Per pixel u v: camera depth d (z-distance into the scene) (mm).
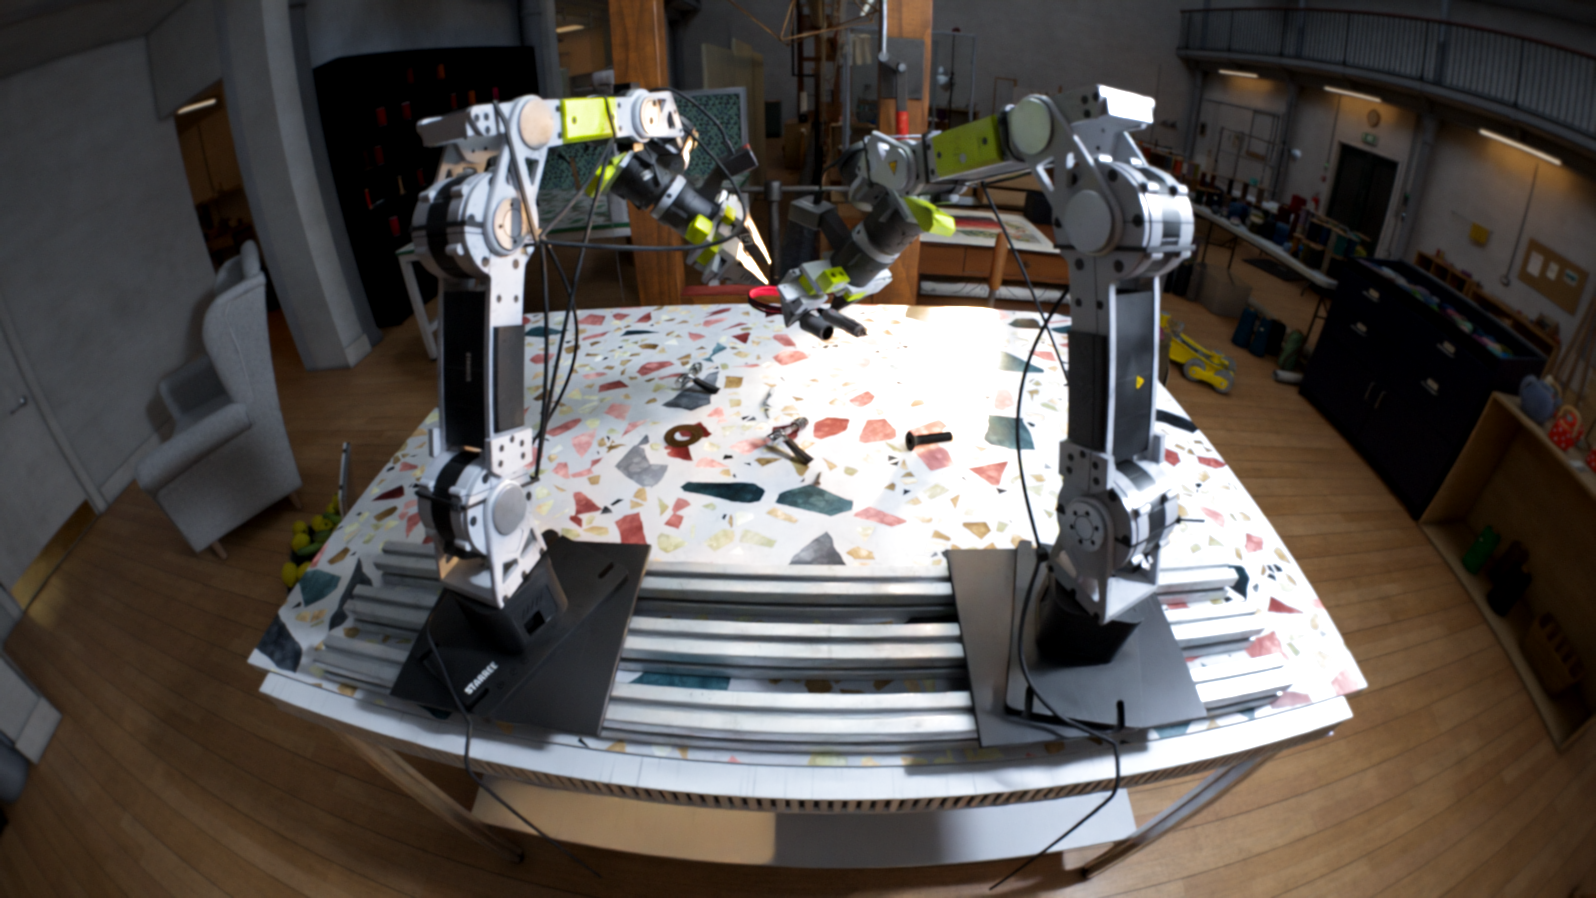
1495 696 975
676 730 446
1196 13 9082
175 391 1898
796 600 565
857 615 578
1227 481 741
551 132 384
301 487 2108
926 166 474
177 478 1406
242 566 1684
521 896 958
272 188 2308
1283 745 431
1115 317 350
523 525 455
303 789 1048
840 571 581
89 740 863
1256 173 8819
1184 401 2603
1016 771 438
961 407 902
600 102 437
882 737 440
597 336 1142
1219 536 649
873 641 519
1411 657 1236
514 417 428
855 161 596
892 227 579
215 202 5532
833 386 956
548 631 497
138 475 1231
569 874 1018
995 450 810
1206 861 941
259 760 1076
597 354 1074
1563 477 1029
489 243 362
